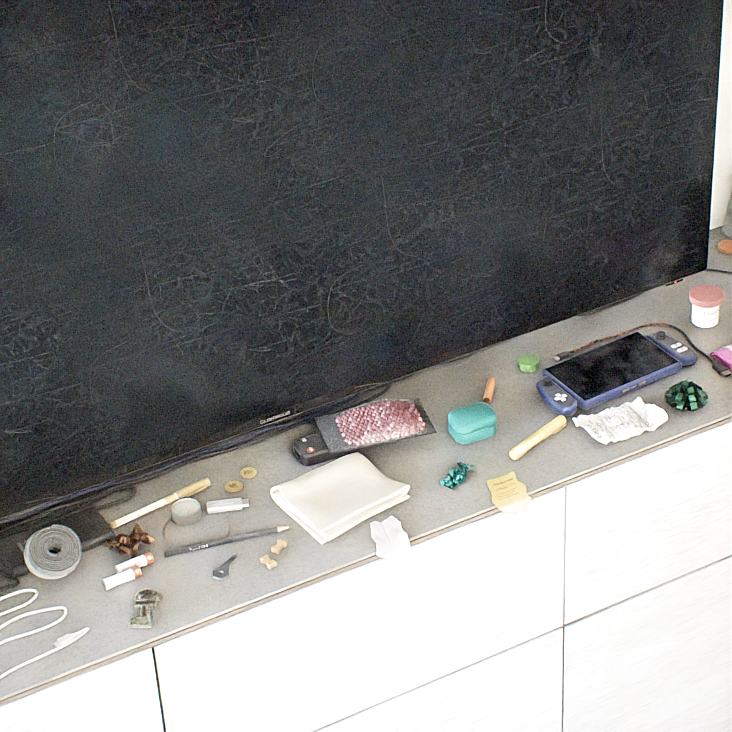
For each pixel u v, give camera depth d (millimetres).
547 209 2738
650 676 2922
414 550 2543
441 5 2481
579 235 2792
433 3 2474
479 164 2639
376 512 2567
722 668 3001
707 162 2845
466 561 2602
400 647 2621
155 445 2604
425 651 2650
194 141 2401
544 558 2675
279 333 2613
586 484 2643
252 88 2405
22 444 2498
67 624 2428
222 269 2516
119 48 2289
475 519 2574
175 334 2530
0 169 2290
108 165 2359
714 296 2880
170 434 2607
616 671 2876
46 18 2225
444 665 2683
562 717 2874
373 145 2537
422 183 2607
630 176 2784
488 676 2740
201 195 2445
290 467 2669
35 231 2354
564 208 2753
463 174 2634
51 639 2407
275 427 2738
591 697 2877
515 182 2685
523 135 2651
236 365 2604
